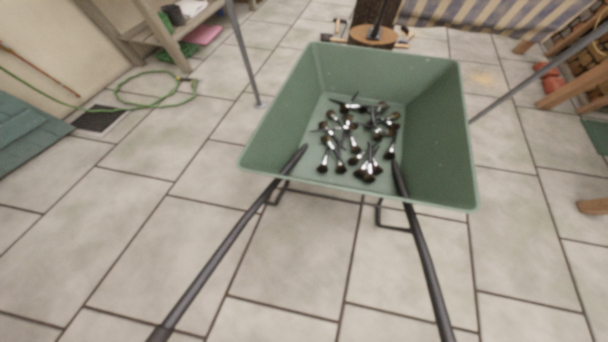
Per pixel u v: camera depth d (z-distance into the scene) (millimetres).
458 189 538
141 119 1328
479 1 626
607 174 1193
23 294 813
